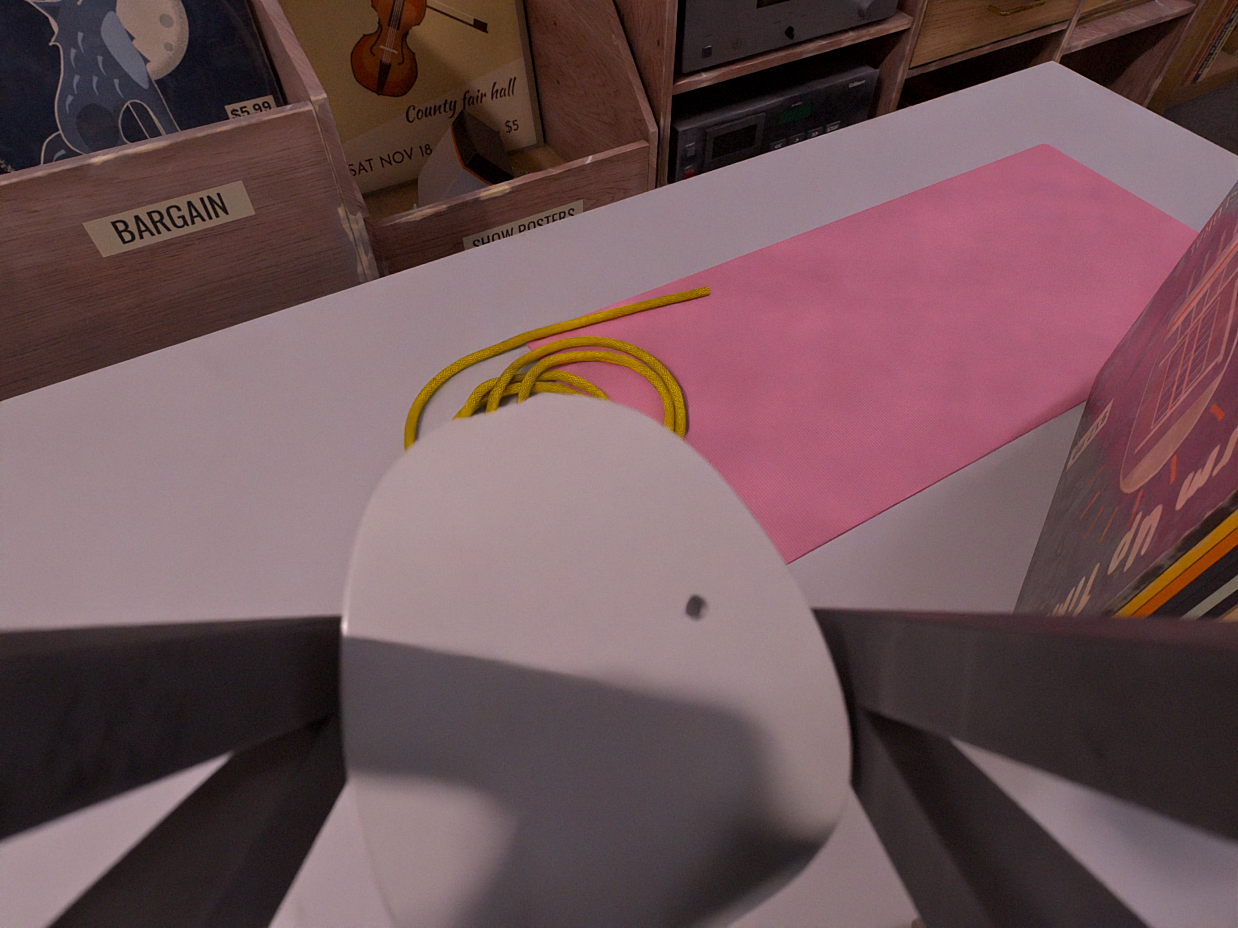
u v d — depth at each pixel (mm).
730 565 80
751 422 553
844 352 600
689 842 75
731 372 584
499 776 72
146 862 63
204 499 506
